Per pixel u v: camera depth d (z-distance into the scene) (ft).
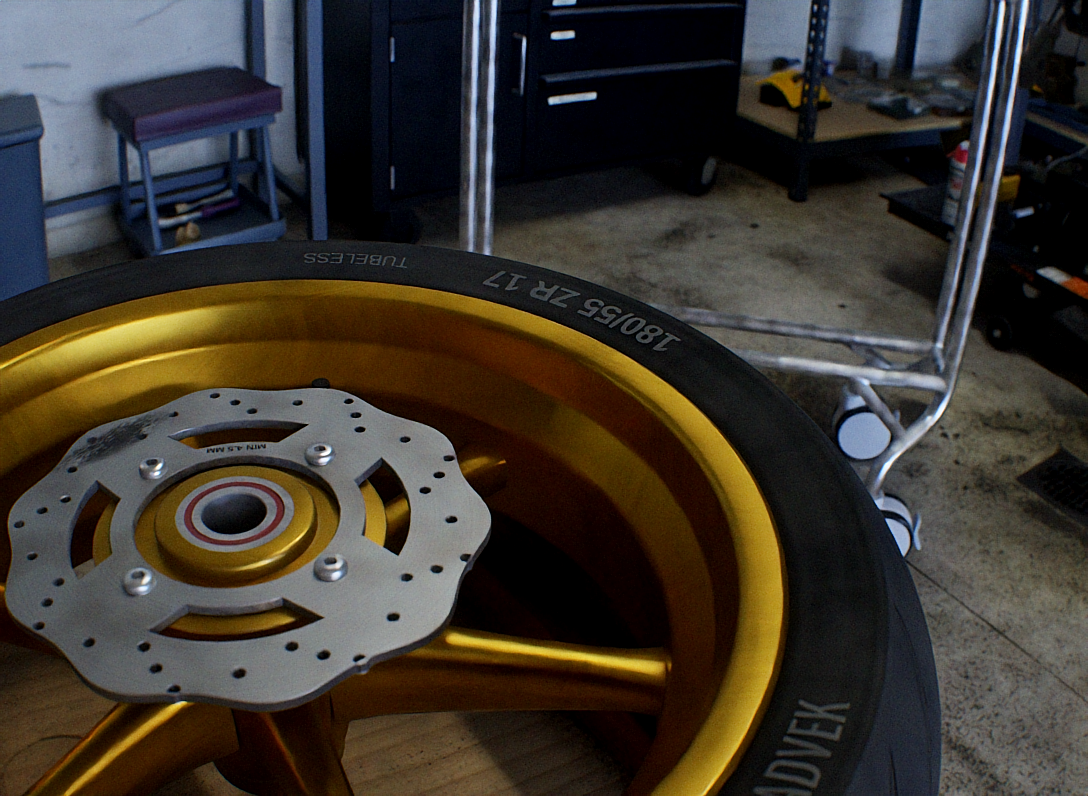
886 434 5.699
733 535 1.459
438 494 1.494
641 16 7.973
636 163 8.605
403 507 1.787
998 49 4.304
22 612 1.216
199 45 7.704
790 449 1.589
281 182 7.901
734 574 1.407
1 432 1.753
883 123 9.797
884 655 1.192
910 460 5.855
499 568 2.217
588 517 1.851
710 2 8.257
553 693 1.529
